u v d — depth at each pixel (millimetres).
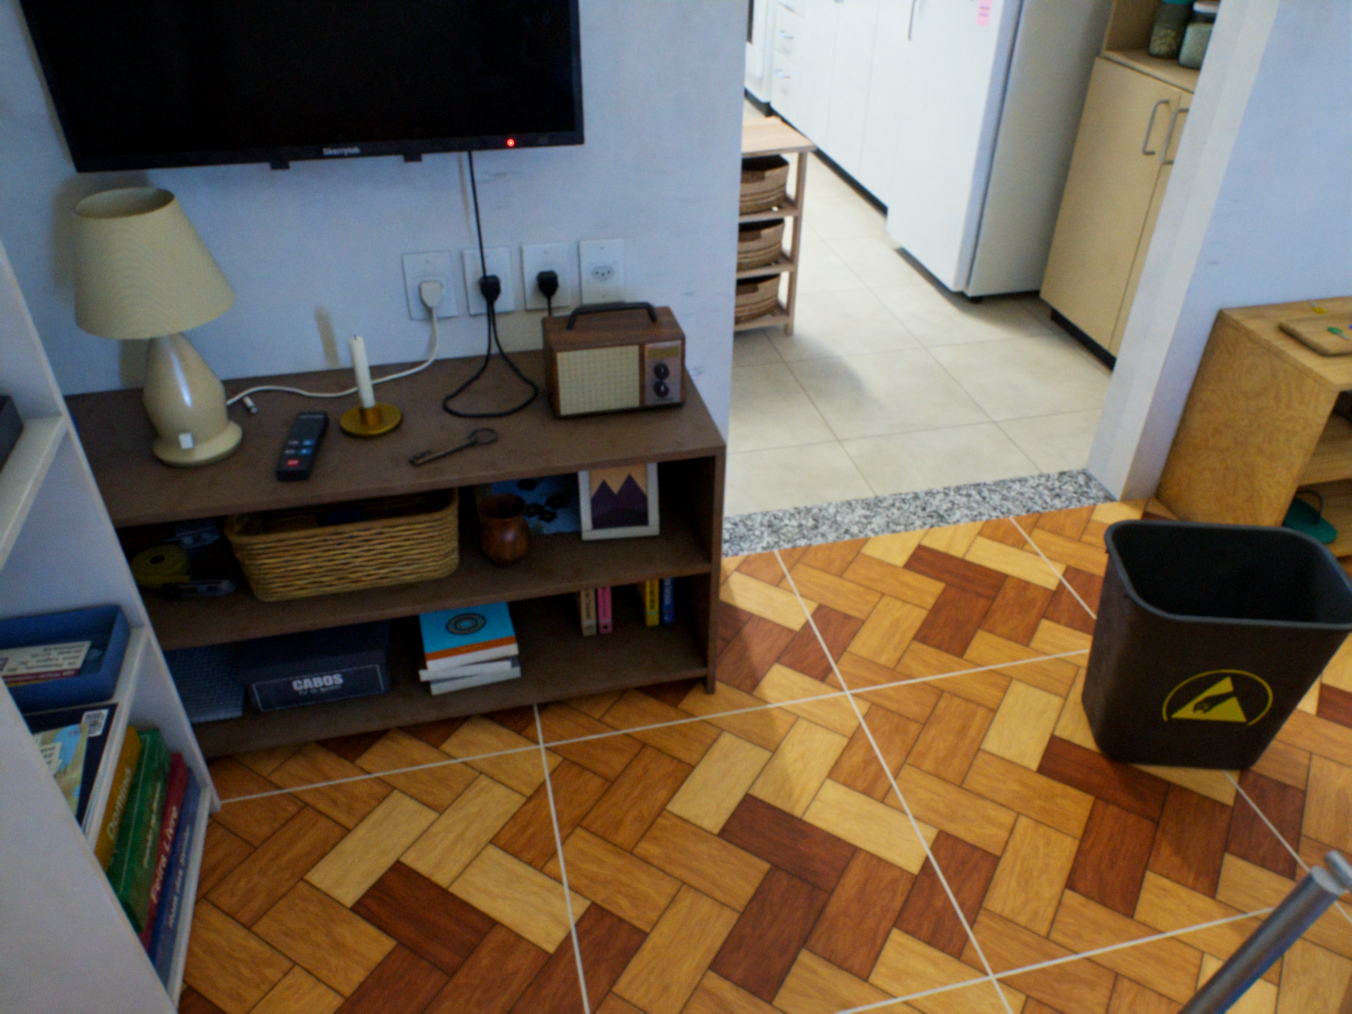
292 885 1605
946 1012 1456
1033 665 2027
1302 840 1702
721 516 1707
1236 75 1965
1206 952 1537
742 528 2379
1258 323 2158
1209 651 1629
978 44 2985
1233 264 2161
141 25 1369
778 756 1830
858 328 3245
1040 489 2528
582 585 1720
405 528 1638
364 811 1720
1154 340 2291
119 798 1400
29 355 1214
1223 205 2069
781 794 1762
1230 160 2013
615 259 1814
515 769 1797
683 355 1659
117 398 1714
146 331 1379
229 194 1607
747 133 2917
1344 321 2161
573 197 1741
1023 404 2869
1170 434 2403
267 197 1623
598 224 1779
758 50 4964
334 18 1418
